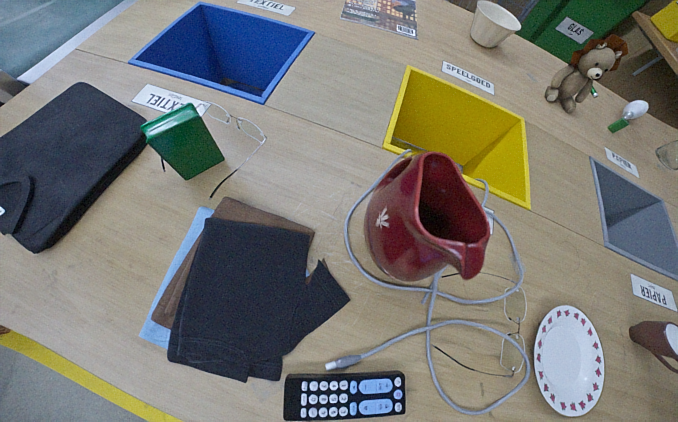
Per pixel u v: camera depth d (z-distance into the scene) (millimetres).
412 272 219
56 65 349
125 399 811
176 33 436
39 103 316
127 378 218
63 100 304
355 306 288
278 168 339
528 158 434
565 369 288
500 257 343
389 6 555
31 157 266
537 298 328
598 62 415
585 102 576
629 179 481
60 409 748
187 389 226
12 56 342
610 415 276
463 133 570
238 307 245
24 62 343
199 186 311
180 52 470
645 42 1070
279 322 250
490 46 554
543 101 524
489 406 261
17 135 272
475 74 507
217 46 562
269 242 272
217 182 317
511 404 267
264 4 487
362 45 476
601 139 522
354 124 390
